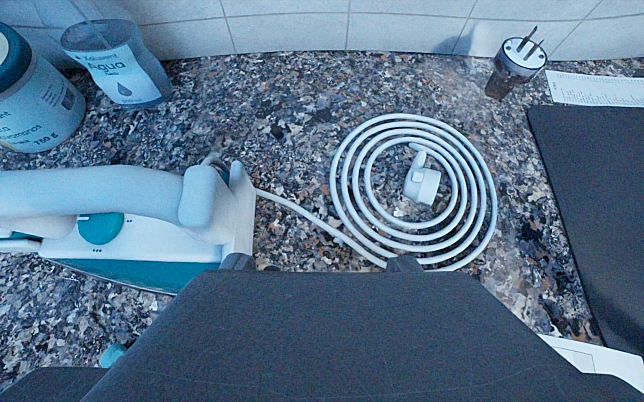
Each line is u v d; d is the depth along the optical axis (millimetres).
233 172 221
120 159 314
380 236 274
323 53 371
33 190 144
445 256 266
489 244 275
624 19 320
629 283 254
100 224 206
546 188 298
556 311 249
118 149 319
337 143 318
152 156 315
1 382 230
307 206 291
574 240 271
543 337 237
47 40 330
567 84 356
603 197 289
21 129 284
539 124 326
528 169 306
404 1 301
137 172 150
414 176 266
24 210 149
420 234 280
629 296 250
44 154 318
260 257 273
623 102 340
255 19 322
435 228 282
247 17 318
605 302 248
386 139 320
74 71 371
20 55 261
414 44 358
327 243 277
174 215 161
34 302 254
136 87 303
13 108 267
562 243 274
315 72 358
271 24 329
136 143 322
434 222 278
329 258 272
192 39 342
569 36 336
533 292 256
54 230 201
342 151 310
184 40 342
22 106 271
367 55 370
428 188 263
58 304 253
